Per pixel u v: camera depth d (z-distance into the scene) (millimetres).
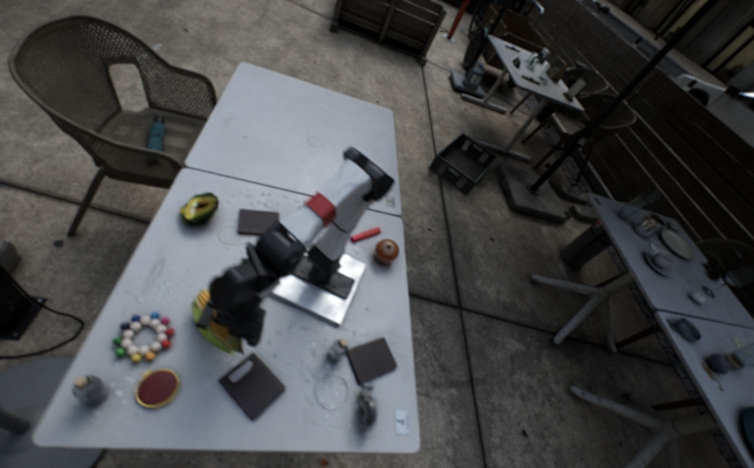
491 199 2924
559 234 2962
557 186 3517
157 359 723
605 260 2965
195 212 925
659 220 1847
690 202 2825
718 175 2677
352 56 3706
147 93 1525
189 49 2718
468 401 1704
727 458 2066
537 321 2218
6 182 1567
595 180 3747
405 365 913
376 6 3870
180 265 865
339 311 923
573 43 4548
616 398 2053
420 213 2474
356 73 3490
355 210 751
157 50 2565
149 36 2637
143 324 743
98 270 1474
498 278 2340
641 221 1863
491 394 1773
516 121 4219
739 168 2561
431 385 1687
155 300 793
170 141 1485
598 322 2425
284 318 876
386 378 873
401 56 4203
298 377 800
